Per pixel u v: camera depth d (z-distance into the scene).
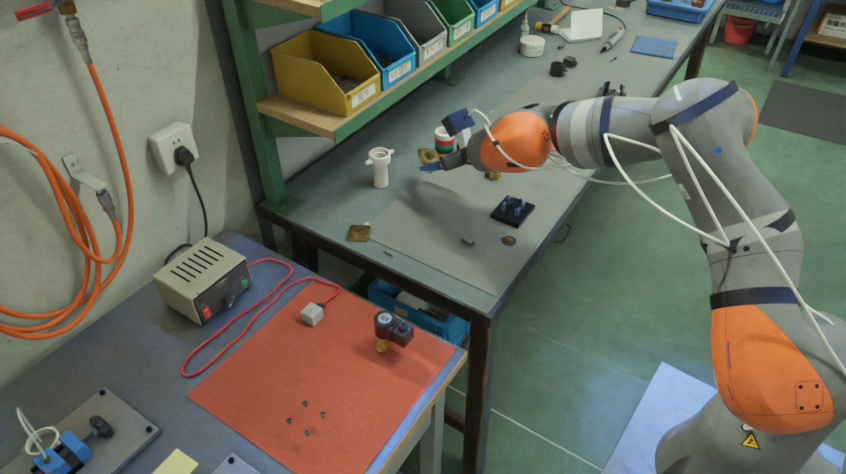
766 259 0.858
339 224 1.456
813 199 2.815
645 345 2.161
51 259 1.128
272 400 1.076
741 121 0.896
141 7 1.092
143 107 1.174
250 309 1.240
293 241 1.655
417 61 1.433
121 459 0.977
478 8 1.677
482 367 1.464
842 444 1.861
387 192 1.555
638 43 2.249
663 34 2.326
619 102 1.052
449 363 1.138
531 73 2.078
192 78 1.247
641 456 1.166
